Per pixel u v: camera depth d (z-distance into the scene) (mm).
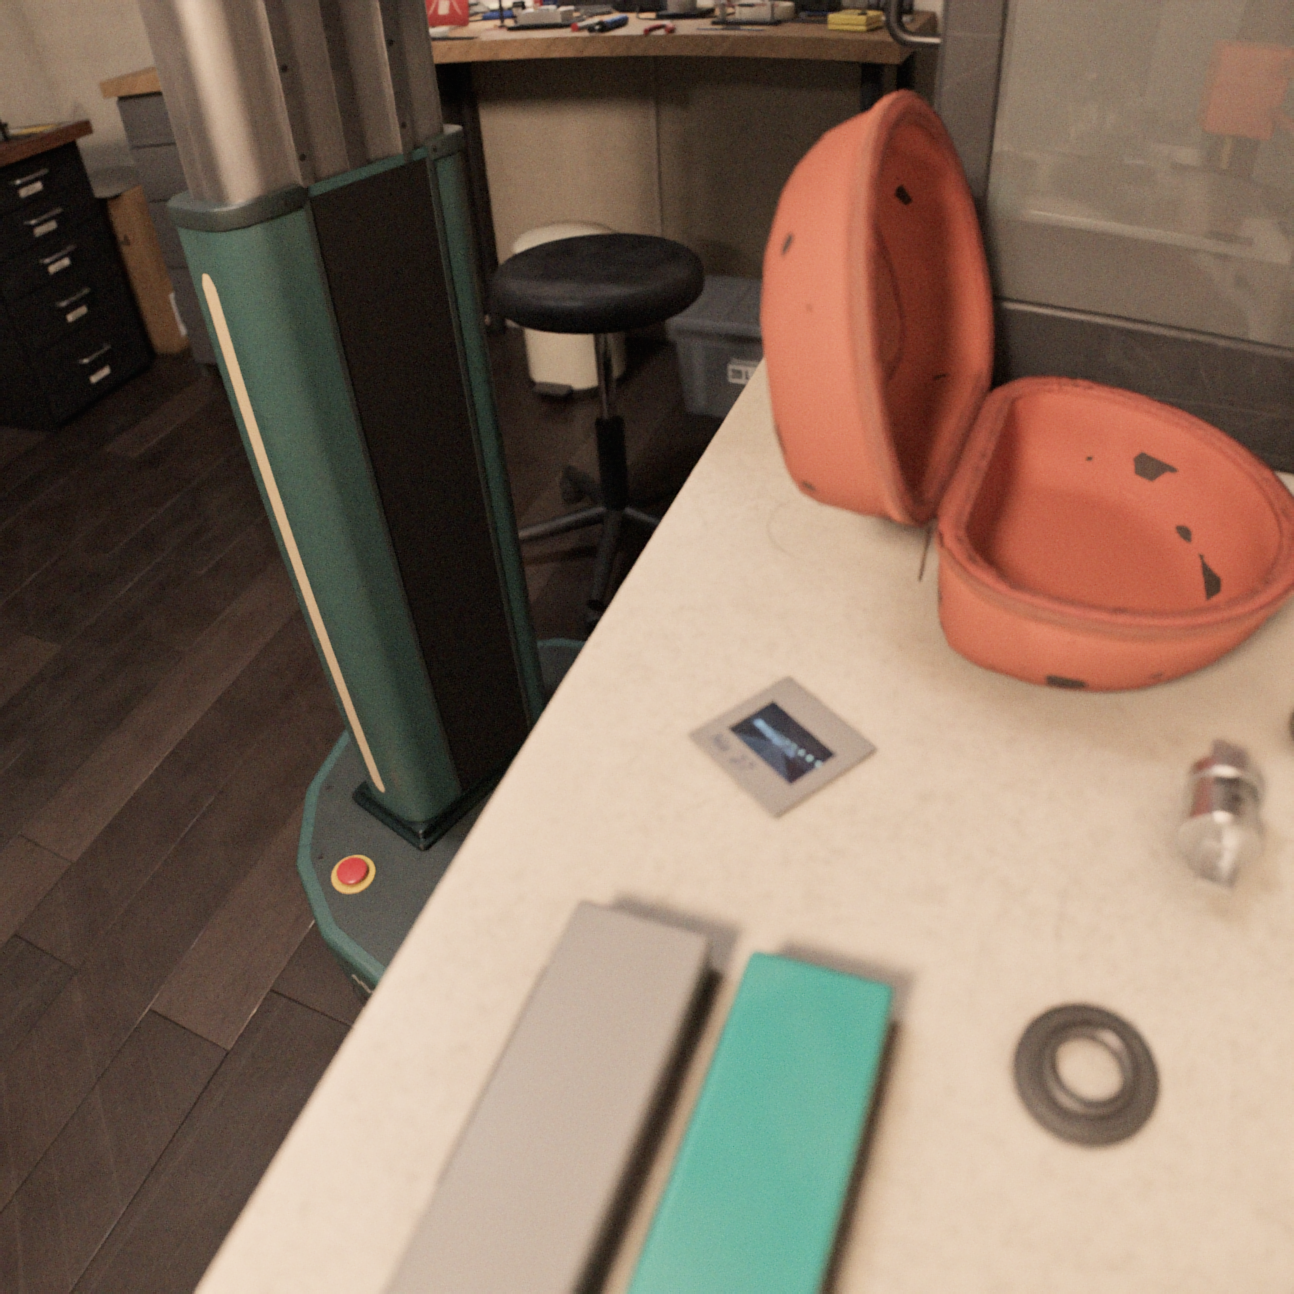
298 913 1186
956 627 357
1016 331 484
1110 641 313
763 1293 192
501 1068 238
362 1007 995
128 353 2492
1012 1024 258
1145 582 396
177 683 1538
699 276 1348
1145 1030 251
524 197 2332
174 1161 929
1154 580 397
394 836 980
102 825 1305
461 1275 197
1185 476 419
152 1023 1061
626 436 2075
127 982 1104
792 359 314
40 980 1104
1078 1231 211
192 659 1584
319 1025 1063
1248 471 379
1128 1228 210
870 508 336
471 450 814
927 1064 251
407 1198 229
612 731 357
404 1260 200
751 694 368
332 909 912
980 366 432
